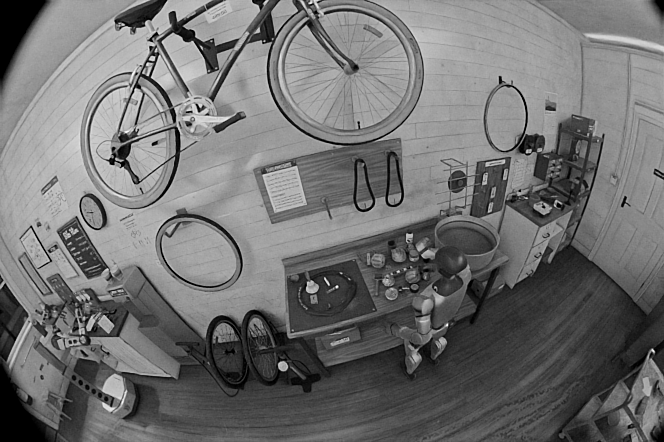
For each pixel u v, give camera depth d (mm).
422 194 1568
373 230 1622
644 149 812
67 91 438
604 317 1186
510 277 1961
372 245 1629
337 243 1601
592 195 1723
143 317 1313
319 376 1572
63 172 667
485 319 1761
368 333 1689
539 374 1120
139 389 1221
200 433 1019
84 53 386
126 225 1070
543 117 1471
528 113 1415
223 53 810
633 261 1140
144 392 1212
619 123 1048
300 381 1538
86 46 365
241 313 1746
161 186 751
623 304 1139
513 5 862
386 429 1130
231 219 1302
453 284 882
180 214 1094
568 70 1231
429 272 1200
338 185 1357
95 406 759
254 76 929
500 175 1653
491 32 999
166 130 625
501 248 2054
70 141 615
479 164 1535
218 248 1377
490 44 1052
